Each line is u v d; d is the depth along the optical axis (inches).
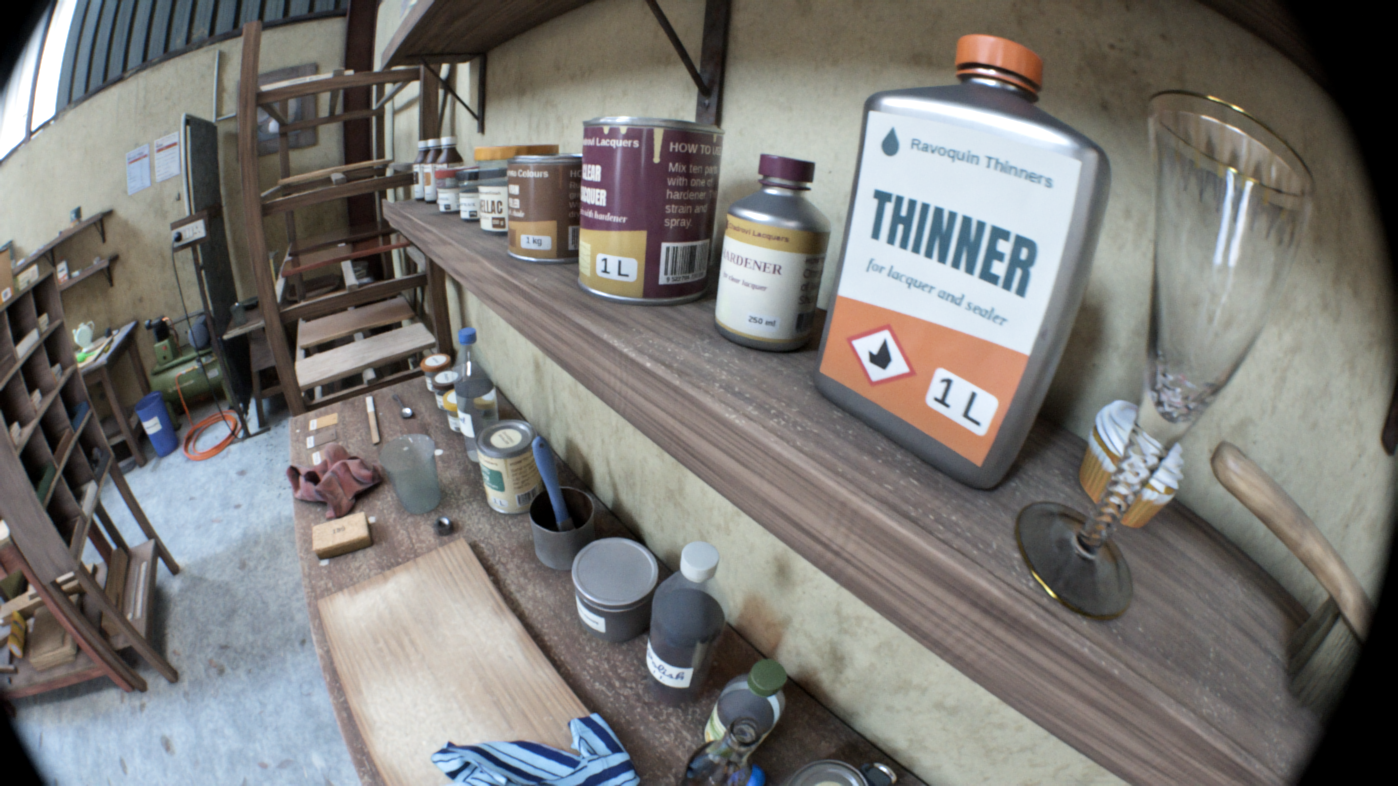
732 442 7.68
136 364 62.82
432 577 24.20
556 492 26.86
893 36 9.52
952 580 5.04
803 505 6.82
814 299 10.71
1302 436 2.93
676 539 26.45
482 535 28.55
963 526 6.23
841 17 10.36
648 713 19.59
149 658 24.80
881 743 17.54
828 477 6.42
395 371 107.42
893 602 5.88
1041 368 5.56
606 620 21.89
